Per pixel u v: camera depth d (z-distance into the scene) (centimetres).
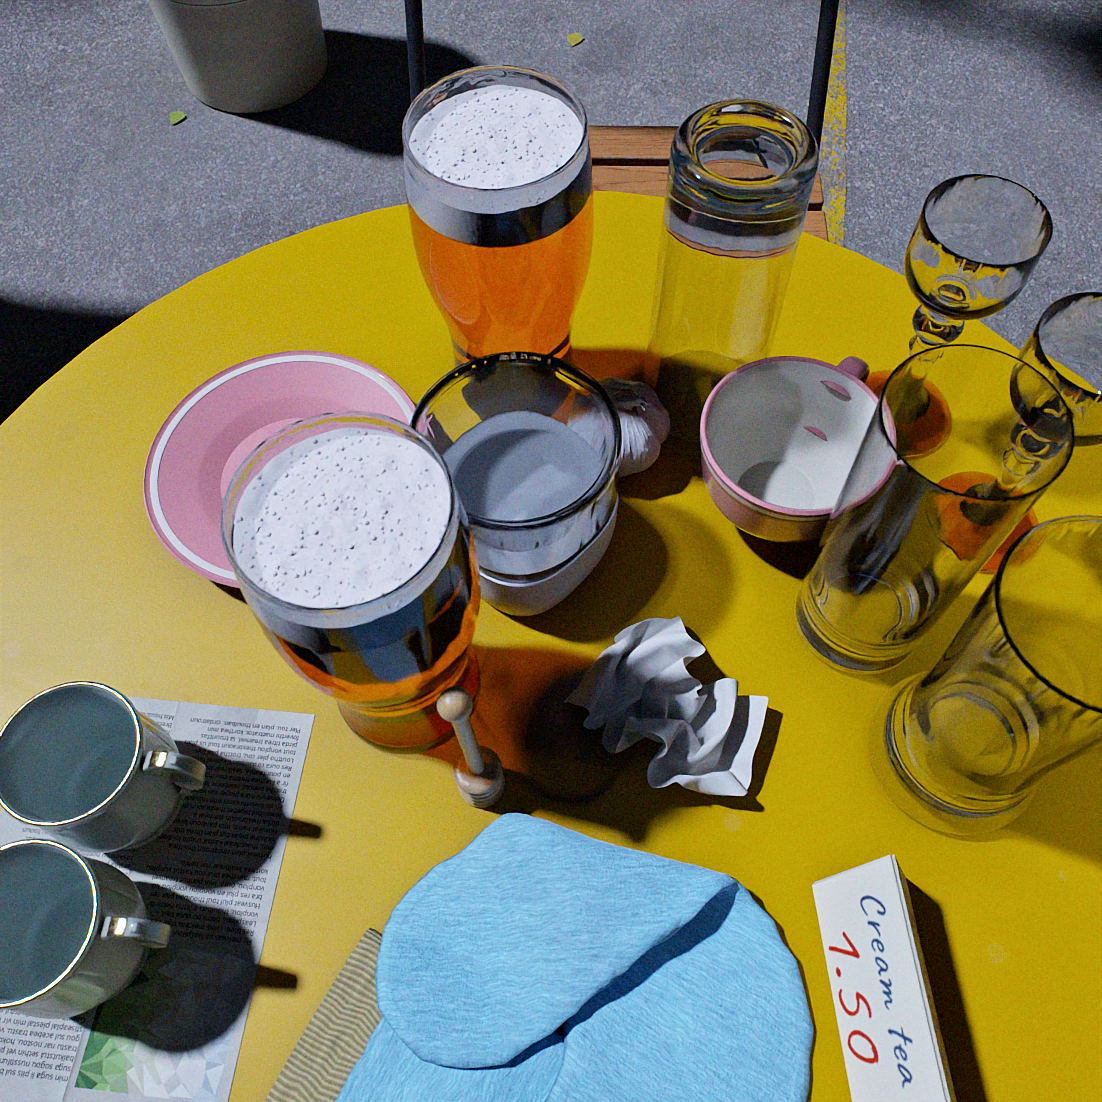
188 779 39.4
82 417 53.2
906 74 173.5
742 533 49.3
